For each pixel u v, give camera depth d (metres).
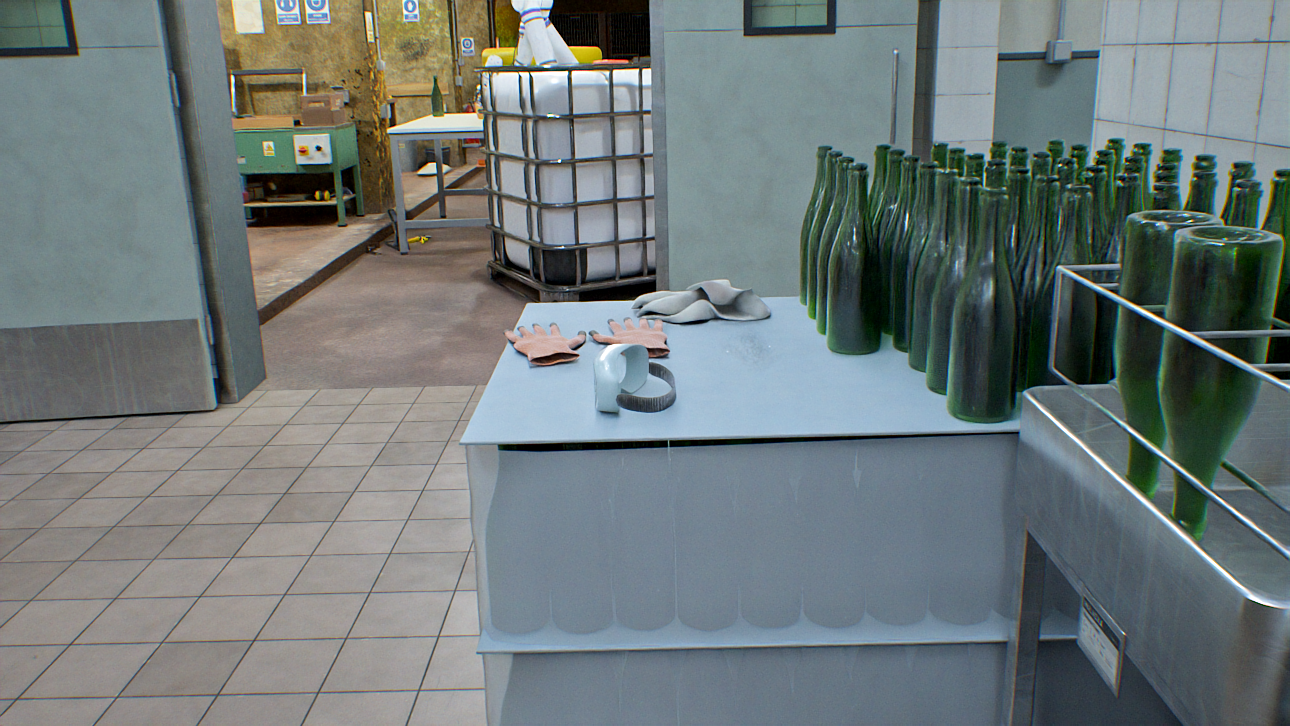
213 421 3.781
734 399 1.485
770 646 1.431
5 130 3.533
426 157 11.527
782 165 3.574
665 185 3.743
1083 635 1.093
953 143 3.562
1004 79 3.648
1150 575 0.919
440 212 8.450
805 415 1.412
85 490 3.195
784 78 3.494
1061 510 1.119
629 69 5.108
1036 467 1.190
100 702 2.125
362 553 2.736
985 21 3.452
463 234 7.650
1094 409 1.249
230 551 2.768
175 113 3.687
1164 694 0.924
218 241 3.833
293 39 7.836
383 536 2.830
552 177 5.123
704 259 3.693
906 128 3.497
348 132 7.740
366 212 8.190
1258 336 0.913
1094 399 1.173
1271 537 0.839
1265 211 1.640
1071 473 1.089
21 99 3.511
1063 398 1.245
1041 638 1.428
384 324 5.105
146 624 2.417
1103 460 1.022
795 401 1.470
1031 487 1.208
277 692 2.142
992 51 3.478
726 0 3.445
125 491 3.179
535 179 5.173
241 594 2.542
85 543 2.838
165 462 3.403
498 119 5.562
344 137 7.636
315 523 2.921
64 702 2.128
